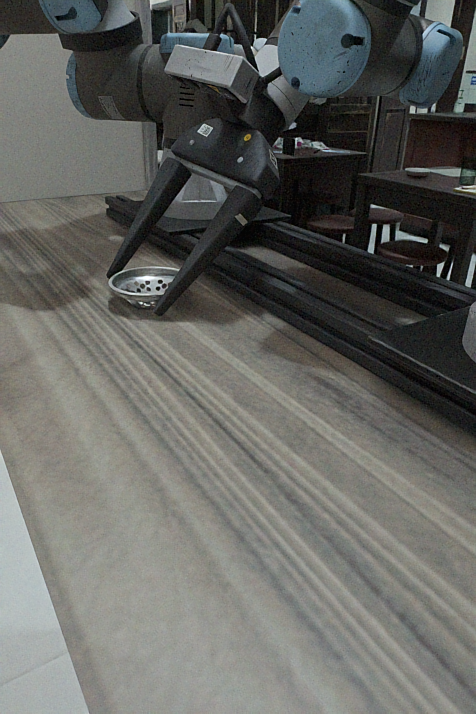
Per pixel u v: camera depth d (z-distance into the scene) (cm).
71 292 52.8
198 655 19.7
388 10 33.9
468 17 398.1
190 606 21.5
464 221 193.9
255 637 20.3
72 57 66.6
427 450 31.0
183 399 35.4
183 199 65.5
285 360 40.7
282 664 19.4
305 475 28.8
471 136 358.0
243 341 43.5
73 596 21.8
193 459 29.8
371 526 25.6
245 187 45.7
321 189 385.8
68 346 42.1
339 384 37.6
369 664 19.5
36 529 25.0
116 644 20.0
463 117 356.7
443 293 46.5
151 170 99.9
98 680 18.8
